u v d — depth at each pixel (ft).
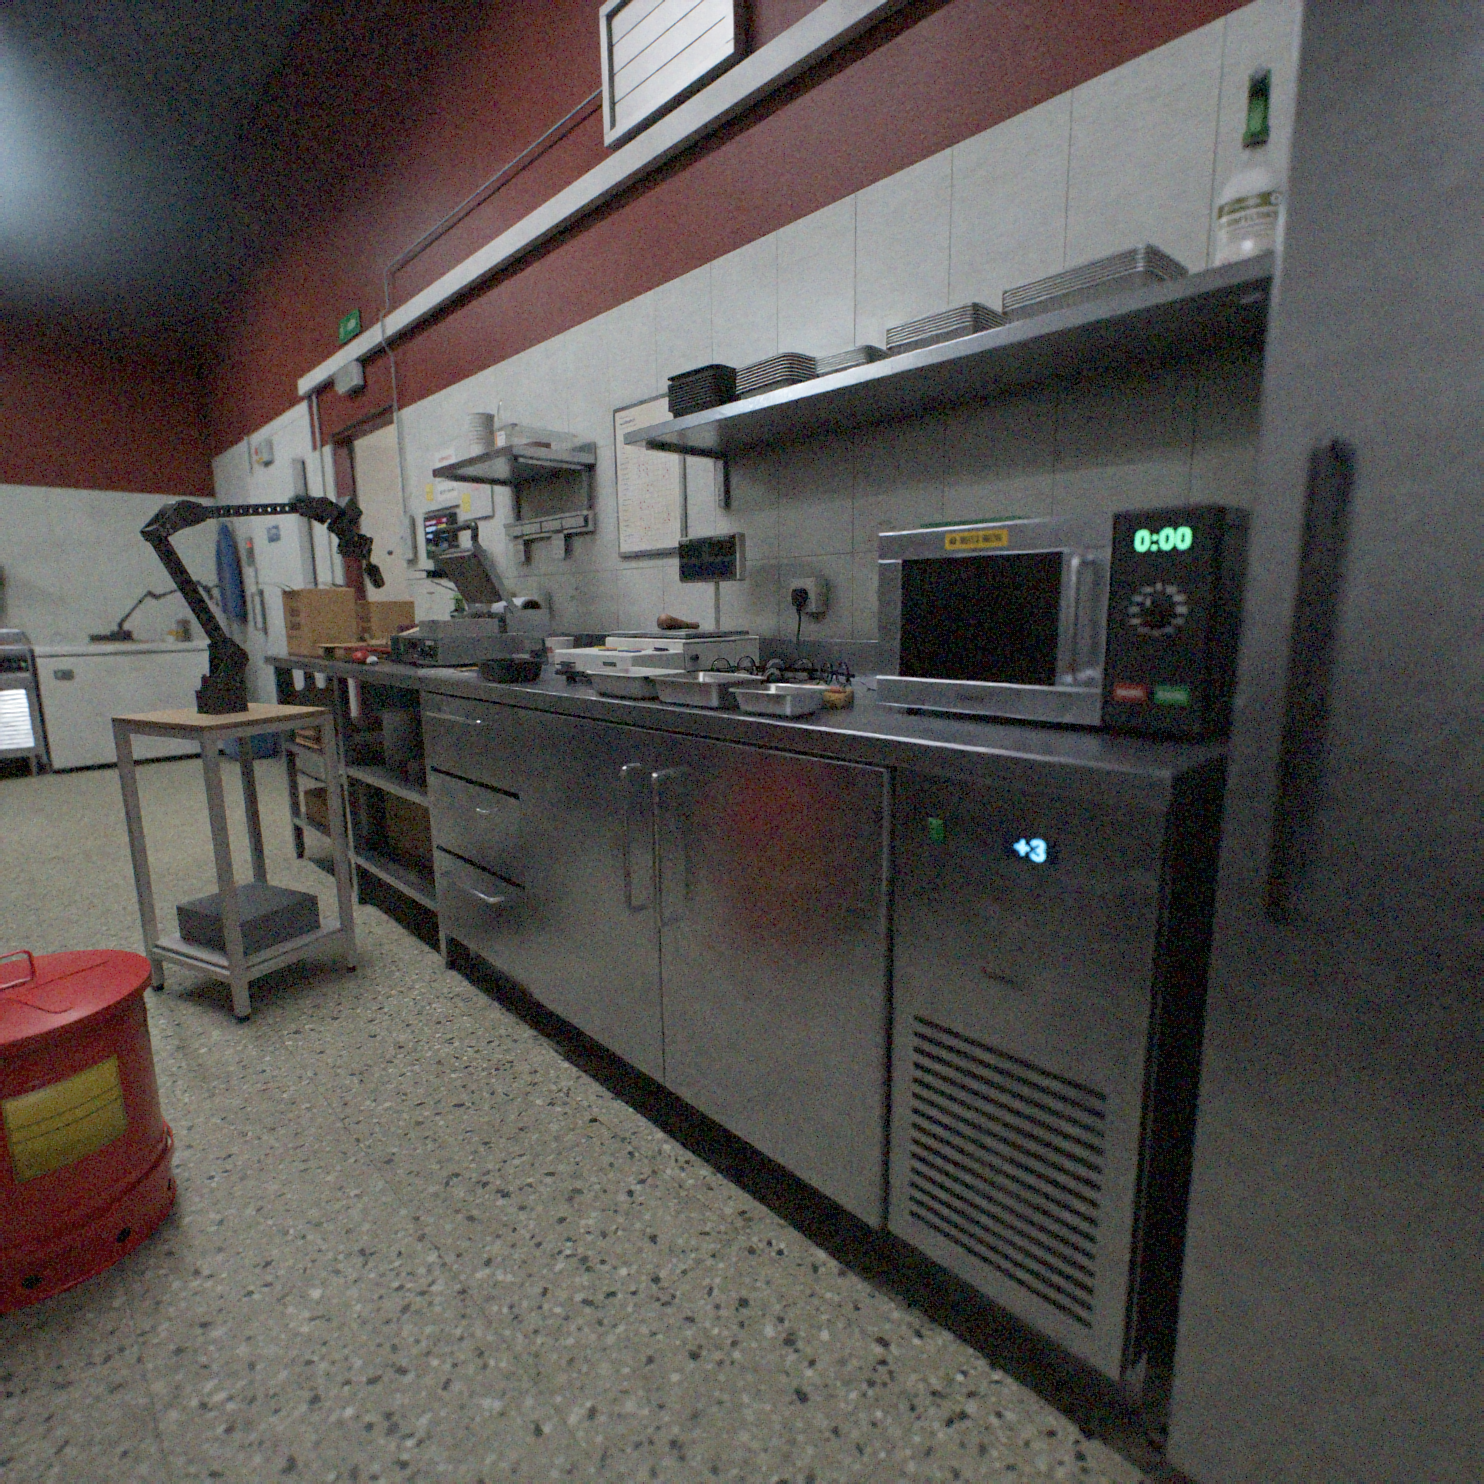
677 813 4.816
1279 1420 2.628
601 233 8.338
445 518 11.488
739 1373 3.785
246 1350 3.943
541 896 6.200
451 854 7.516
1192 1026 3.353
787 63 6.182
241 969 7.033
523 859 6.343
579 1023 6.018
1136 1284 3.255
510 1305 4.174
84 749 18.477
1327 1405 2.519
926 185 5.620
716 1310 4.125
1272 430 2.302
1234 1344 2.701
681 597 8.107
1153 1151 3.189
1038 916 3.256
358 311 13.096
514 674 6.529
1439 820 2.143
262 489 17.441
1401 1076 2.274
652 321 7.898
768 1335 3.980
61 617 19.801
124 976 4.694
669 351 7.772
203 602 7.190
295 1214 4.828
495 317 10.077
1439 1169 2.238
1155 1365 3.792
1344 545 2.216
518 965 6.741
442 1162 5.262
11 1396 3.730
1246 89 4.238
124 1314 4.157
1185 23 4.417
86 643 18.951
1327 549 2.245
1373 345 2.119
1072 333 4.162
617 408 8.413
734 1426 3.541
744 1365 3.825
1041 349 4.420
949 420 5.718
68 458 19.572
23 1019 4.203
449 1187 5.033
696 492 7.747
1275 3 4.106
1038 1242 3.444
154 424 20.626
